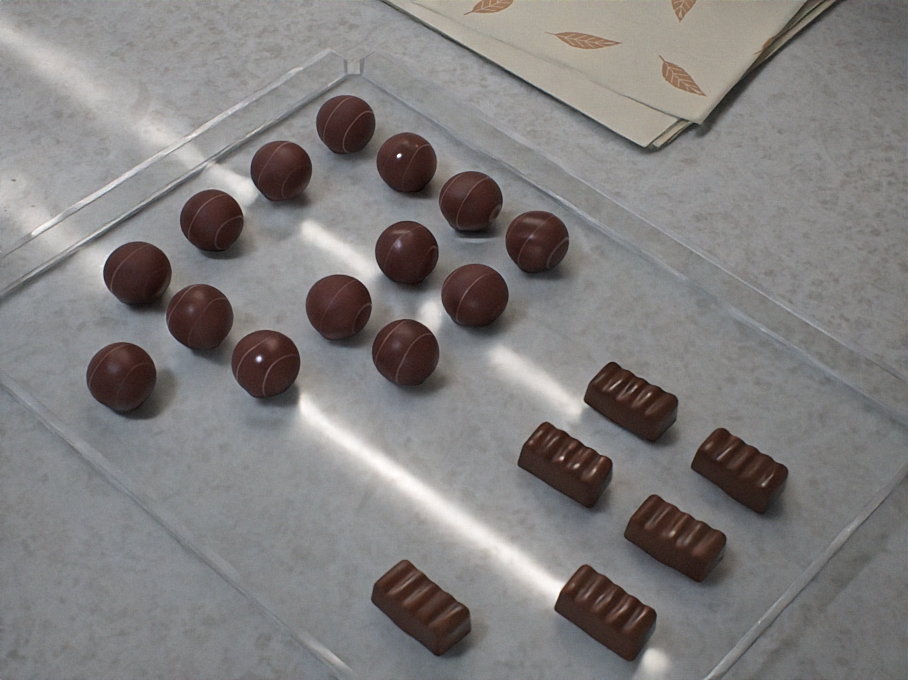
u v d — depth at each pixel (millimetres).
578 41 836
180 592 612
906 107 822
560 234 716
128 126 786
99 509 636
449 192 732
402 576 601
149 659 593
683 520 621
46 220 741
